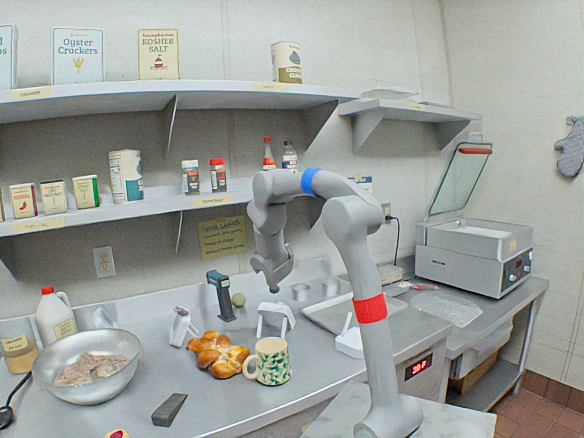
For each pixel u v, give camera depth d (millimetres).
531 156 1598
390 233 1841
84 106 923
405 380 977
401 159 1819
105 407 710
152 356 962
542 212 1588
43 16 911
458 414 605
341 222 471
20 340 811
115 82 832
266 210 672
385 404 471
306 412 775
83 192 985
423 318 1095
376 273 485
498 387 1559
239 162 1364
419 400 673
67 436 594
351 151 1637
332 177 526
